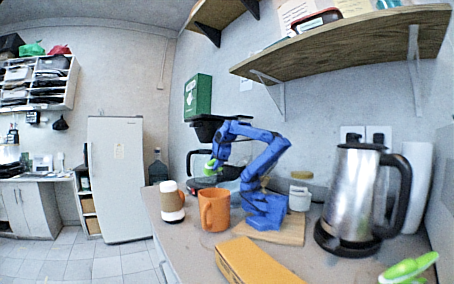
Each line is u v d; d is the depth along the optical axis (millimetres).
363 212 216
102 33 1301
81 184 1202
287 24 597
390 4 165
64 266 566
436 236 121
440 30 98
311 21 335
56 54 771
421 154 206
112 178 1186
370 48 288
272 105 709
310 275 191
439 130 181
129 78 1698
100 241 1124
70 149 1241
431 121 237
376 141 358
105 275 727
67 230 1037
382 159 206
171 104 2033
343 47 322
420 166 207
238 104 898
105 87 1497
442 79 185
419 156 209
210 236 323
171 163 2044
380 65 342
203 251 266
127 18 1445
